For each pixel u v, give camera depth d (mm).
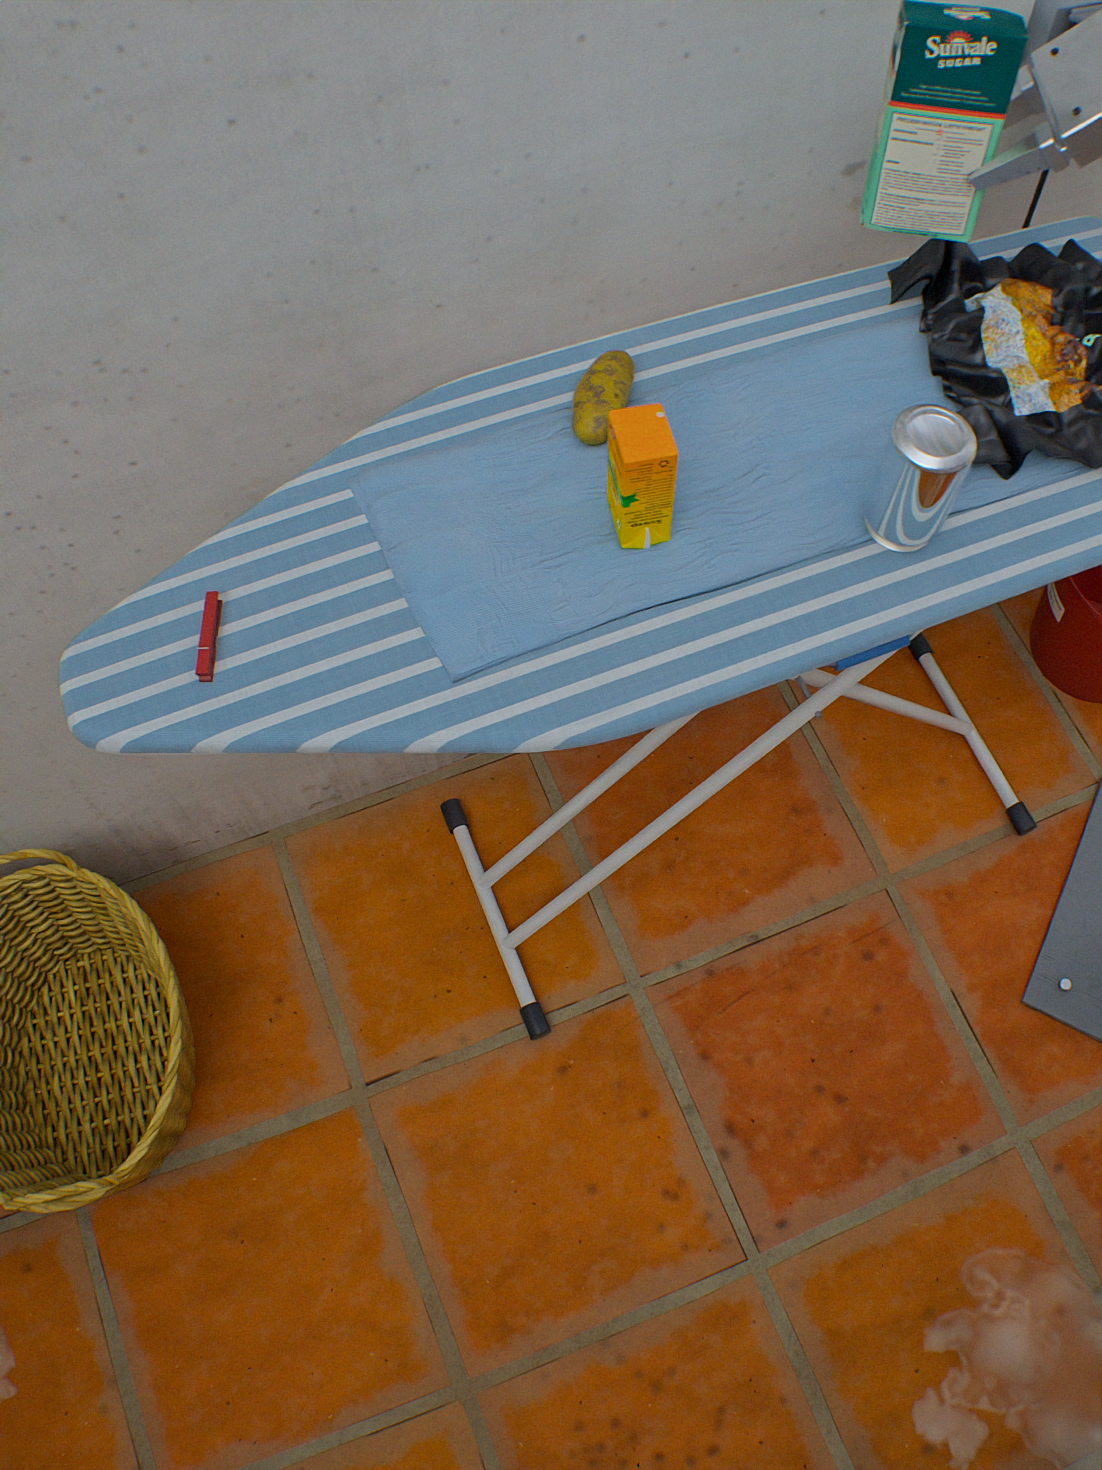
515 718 854
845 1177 1542
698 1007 1647
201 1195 1522
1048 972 1656
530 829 1764
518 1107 1582
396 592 902
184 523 1126
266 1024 1628
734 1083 1600
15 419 933
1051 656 1833
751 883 1730
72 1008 1623
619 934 1695
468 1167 1545
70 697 860
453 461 957
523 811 1777
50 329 874
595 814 1777
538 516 933
